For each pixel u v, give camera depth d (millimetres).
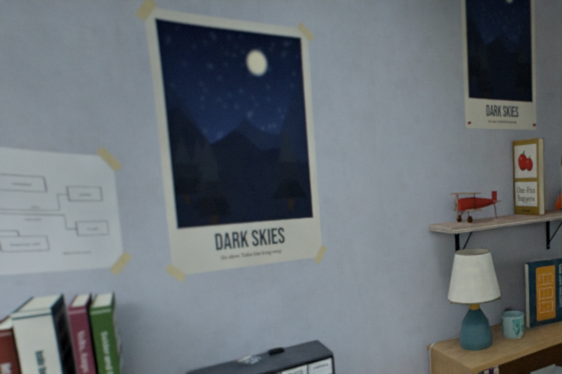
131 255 1194
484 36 1795
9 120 1071
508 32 1862
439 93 1700
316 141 1454
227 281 1336
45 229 1104
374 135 1565
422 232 1705
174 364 1272
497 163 1886
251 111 1335
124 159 1170
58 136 1104
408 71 1620
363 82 1527
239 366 1313
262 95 1348
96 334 1016
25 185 1084
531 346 1672
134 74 1168
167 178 1227
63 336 1047
